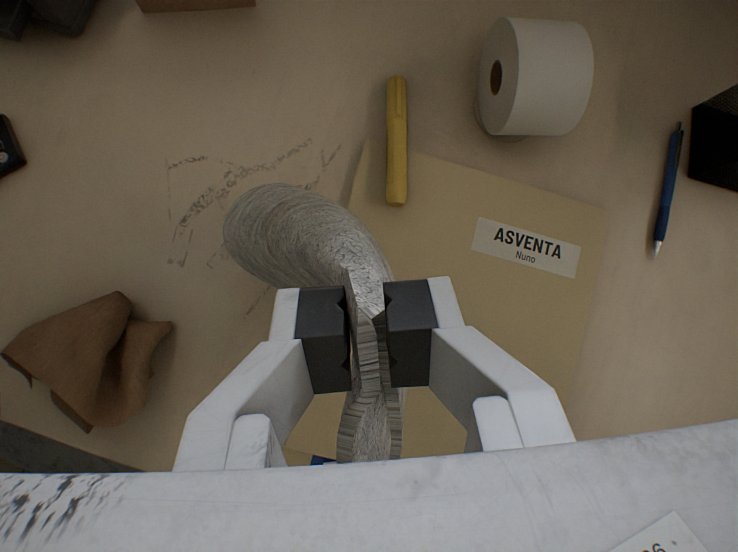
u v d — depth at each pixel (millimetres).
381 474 53
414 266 378
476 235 383
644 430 399
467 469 53
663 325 404
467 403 82
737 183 411
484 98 379
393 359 91
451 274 381
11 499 51
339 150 386
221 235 376
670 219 408
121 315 337
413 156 381
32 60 367
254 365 78
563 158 401
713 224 411
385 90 390
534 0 404
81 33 364
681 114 412
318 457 376
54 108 368
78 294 365
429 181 382
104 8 374
